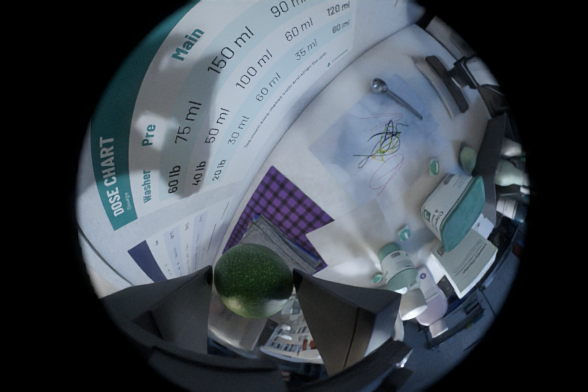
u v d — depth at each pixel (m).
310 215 0.322
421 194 0.237
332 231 0.321
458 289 0.093
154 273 0.108
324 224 0.321
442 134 0.169
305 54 0.100
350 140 0.248
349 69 0.187
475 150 0.123
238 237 0.414
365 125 0.229
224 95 0.085
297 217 0.332
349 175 0.272
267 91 0.127
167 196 0.100
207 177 0.159
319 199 0.305
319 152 0.272
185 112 0.063
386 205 0.270
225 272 0.059
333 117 0.240
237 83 0.084
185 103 0.056
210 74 0.053
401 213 0.265
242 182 0.285
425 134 0.190
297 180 0.303
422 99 0.159
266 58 0.077
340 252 0.336
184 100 0.053
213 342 1.920
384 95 0.191
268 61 0.082
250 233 0.353
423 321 0.129
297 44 0.076
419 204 0.245
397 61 0.135
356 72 0.186
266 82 0.111
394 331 1.499
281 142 0.283
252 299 0.052
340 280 0.373
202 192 0.169
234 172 0.222
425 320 0.125
